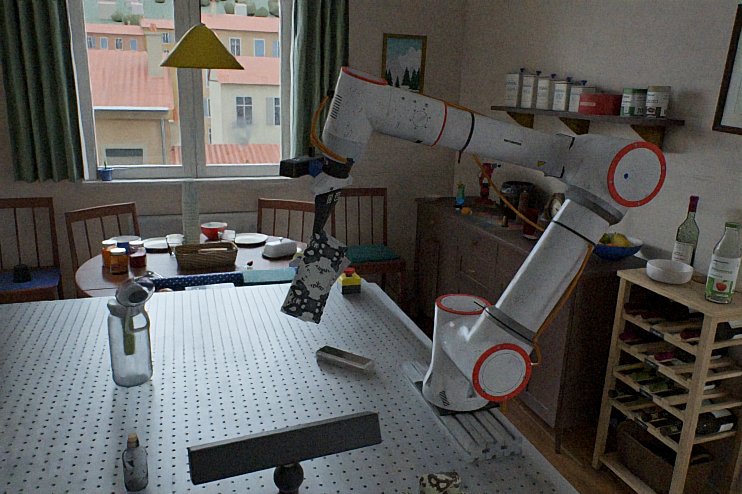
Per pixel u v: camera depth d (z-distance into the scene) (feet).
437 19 12.807
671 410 6.904
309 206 11.404
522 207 10.182
